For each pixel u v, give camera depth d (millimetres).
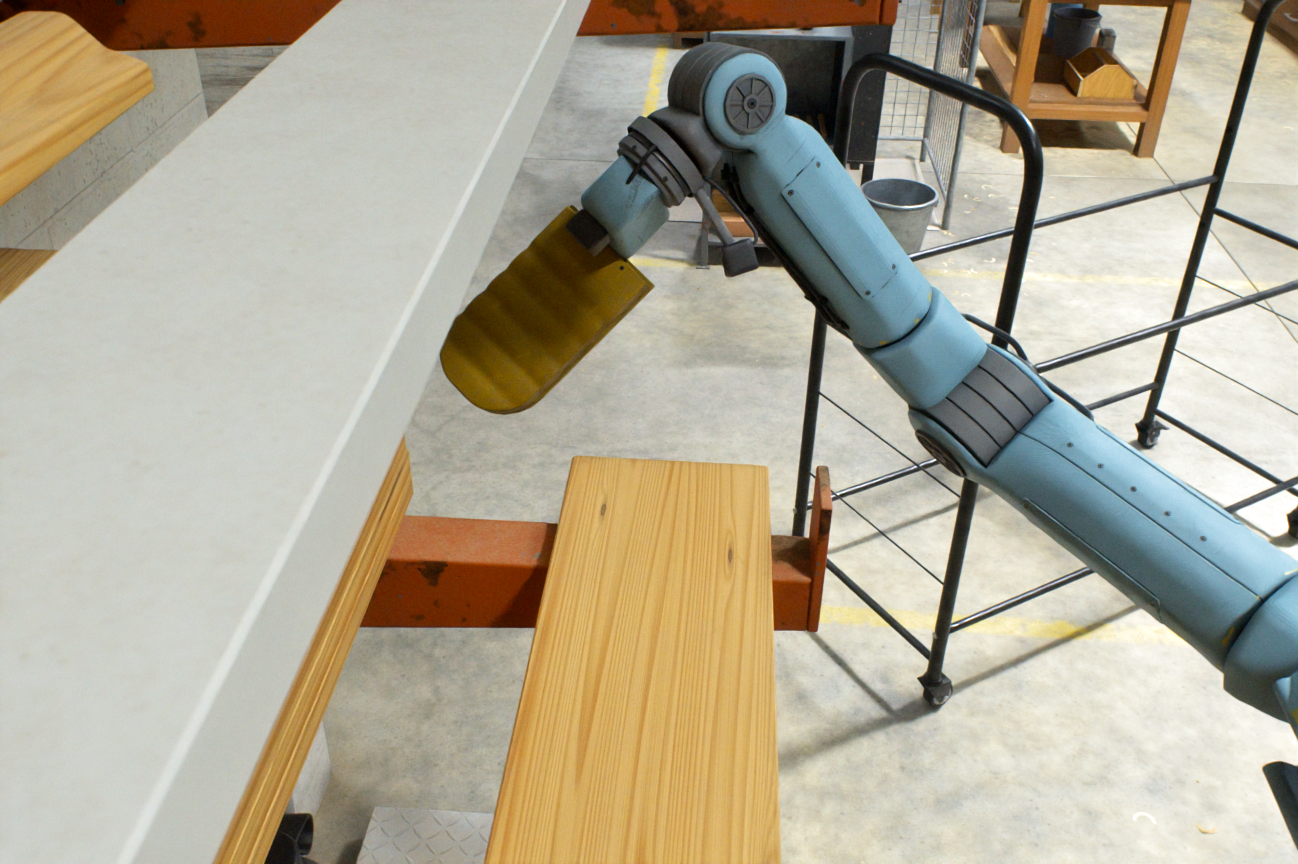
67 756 122
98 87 330
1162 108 5212
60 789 119
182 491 160
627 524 810
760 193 912
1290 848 2274
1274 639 828
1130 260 4445
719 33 3921
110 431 172
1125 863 2245
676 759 640
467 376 944
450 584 818
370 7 369
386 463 194
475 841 2180
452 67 319
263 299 207
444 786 2375
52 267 216
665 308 4098
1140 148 5314
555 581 760
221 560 148
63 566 147
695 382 3686
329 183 251
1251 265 4420
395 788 2371
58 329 197
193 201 242
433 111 290
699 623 728
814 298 999
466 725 2507
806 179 904
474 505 3144
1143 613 2825
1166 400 3623
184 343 193
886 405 3584
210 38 626
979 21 4231
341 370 187
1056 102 5302
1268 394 3659
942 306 1001
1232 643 864
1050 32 6116
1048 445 975
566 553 783
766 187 906
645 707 671
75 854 112
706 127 867
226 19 620
